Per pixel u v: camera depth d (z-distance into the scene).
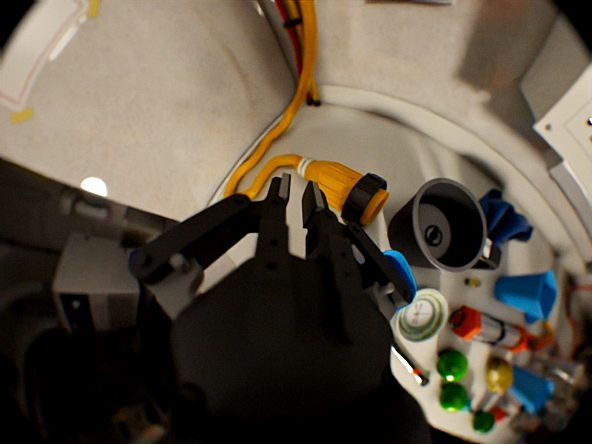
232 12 0.086
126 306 0.353
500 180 0.104
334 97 0.297
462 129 0.125
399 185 0.212
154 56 0.074
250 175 0.350
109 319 0.265
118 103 0.080
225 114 0.263
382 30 0.084
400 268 0.121
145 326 0.392
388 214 0.209
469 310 0.093
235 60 0.180
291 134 0.339
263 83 0.267
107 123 0.082
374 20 0.073
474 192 0.143
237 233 0.071
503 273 0.083
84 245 0.243
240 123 0.308
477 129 0.102
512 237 0.067
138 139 0.148
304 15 0.086
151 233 0.365
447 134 0.161
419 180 0.198
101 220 0.366
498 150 0.085
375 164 0.238
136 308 0.419
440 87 0.107
